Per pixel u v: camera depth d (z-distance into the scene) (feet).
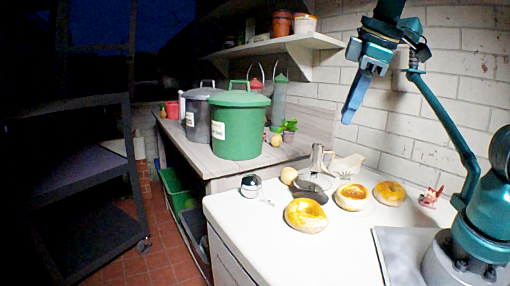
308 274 0.846
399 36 0.761
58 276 1.830
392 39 0.780
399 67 1.924
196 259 3.249
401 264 0.773
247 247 1.035
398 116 2.009
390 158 2.125
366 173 2.010
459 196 0.847
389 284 0.680
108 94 2.720
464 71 1.350
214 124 1.996
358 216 1.300
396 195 1.363
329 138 2.717
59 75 4.365
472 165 0.793
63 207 4.406
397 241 0.942
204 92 2.322
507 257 0.355
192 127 2.438
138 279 2.980
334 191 1.660
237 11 4.176
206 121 2.393
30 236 1.566
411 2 1.642
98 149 3.739
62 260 2.273
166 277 3.184
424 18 1.574
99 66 14.545
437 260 0.608
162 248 3.927
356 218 1.279
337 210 1.387
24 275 1.941
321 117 2.798
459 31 1.308
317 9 2.724
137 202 3.433
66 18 4.133
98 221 3.553
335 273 0.839
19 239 2.668
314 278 0.820
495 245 0.405
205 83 6.624
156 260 3.555
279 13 2.596
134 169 3.334
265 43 2.802
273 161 2.146
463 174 1.426
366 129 2.368
